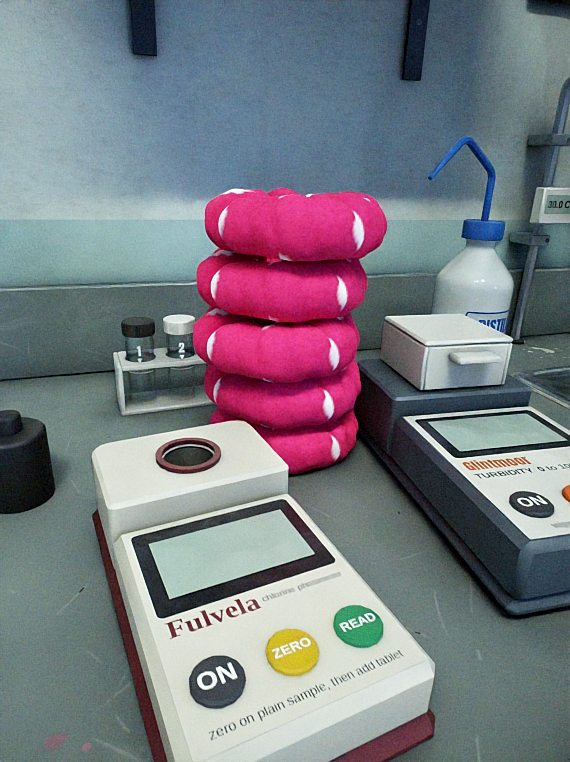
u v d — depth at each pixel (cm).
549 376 57.1
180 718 16.5
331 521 32.8
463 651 24.2
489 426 34.7
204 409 47.2
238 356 32.3
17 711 20.9
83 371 54.0
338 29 51.5
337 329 33.4
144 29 45.8
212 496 26.5
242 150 52.7
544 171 61.6
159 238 53.3
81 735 20.1
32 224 49.2
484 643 24.6
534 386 54.0
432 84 56.4
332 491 35.8
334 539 31.2
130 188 50.7
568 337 71.9
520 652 24.2
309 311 31.5
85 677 22.4
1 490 31.8
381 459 40.0
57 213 49.5
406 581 28.2
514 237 65.7
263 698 17.2
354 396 37.0
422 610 26.4
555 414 48.5
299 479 37.1
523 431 34.2
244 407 34.8
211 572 22.4
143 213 51.9
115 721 20.7
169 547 23.7
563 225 68.9
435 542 31.2
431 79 56.2
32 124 46.3
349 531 31.9
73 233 50.6
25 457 31.7
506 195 64.4
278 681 17.8
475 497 27.6
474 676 23.0
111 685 22.1
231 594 21.3
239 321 34.9
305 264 31.4
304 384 34.6
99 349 53.7
